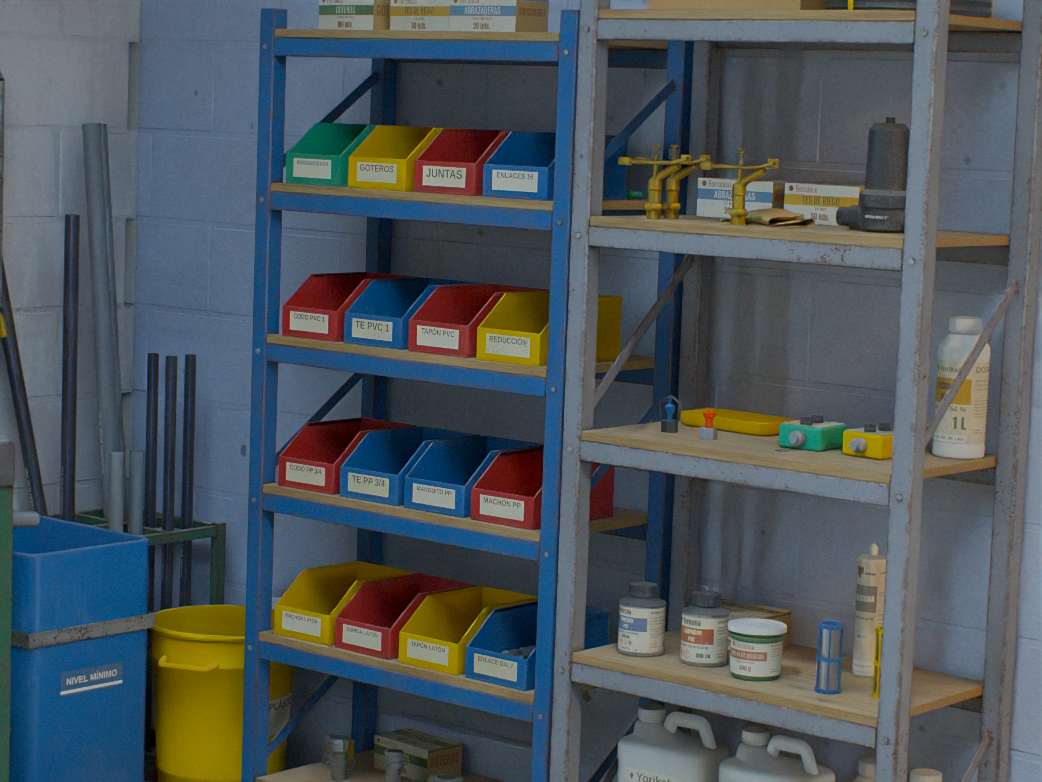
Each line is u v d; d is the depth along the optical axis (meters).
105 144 5.468
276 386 5.025
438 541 4.725
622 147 4.688
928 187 3.978
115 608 5.077
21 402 5.472
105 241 5.482
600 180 4.433
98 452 5.750
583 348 4.446
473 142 4.842
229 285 5.582
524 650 4.804
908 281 4.008
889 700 4.080
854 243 4.071
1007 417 4.292
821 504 4.609
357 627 4.895
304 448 5.056
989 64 4.330
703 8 4.333
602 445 4.431
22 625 4.927
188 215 5.655
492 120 5.060
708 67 4.649
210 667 5.142
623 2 4.830
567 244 4.480
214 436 5.644
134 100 5.745
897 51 4.445
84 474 5.724
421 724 5.290
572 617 4.501
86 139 5.432
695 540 4.765
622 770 4.566
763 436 4.479
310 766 5.192
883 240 4.036
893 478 4.049
